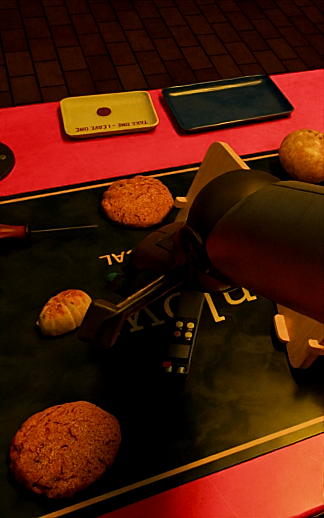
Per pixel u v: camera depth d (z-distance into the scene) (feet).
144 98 3.055
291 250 1.001
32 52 8.985
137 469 1.738
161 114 3.012
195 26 10.165
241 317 2.168
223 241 1.206
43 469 1.653
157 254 1.743
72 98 2.947
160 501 1.687
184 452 1.790
